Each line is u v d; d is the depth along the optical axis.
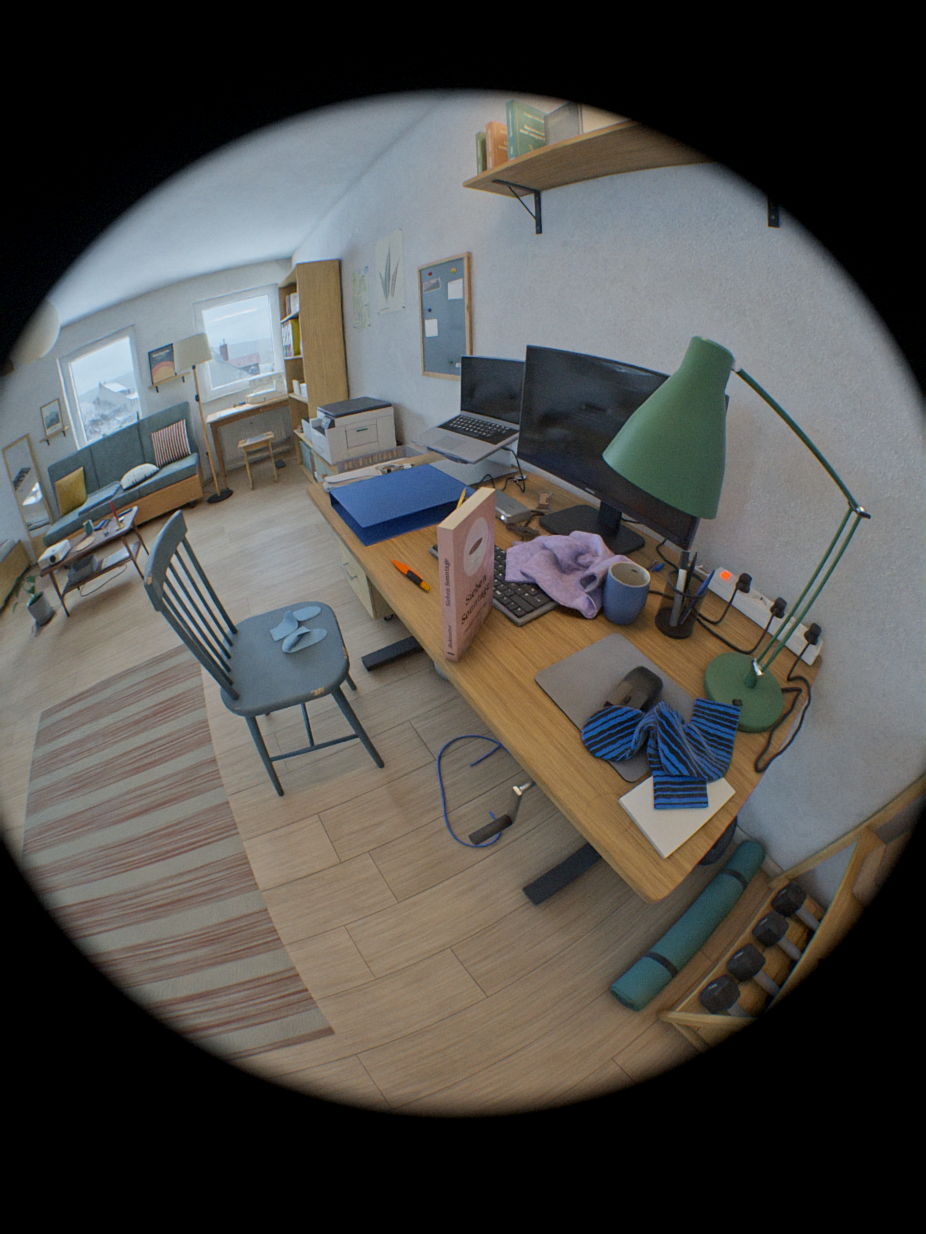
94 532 2.052
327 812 1.132
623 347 0.803
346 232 1.706
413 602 0.762
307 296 1.979
